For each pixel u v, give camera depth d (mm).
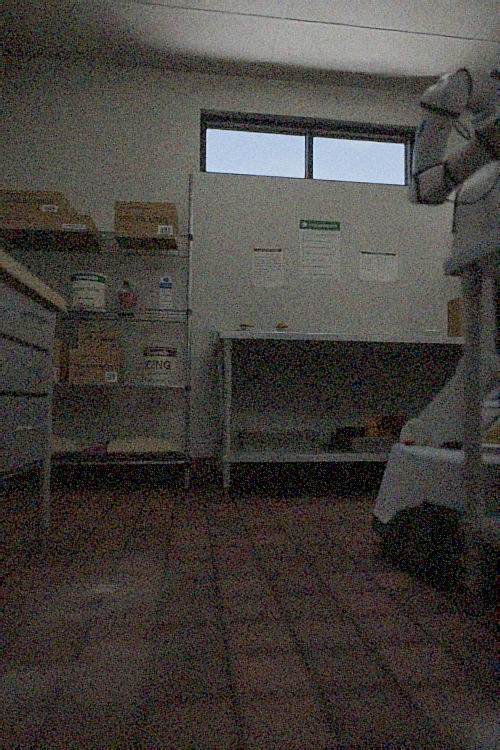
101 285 3021
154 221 3008
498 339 1523
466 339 1257
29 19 3003
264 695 903
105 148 3367
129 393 3322
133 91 3407
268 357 3452
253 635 1130
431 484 1478
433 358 3608
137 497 2728
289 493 2884
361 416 3521
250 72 3469
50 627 1162
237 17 2973
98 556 1693
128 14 2957
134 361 3334
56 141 3327
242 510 2424
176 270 3395
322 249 3530
